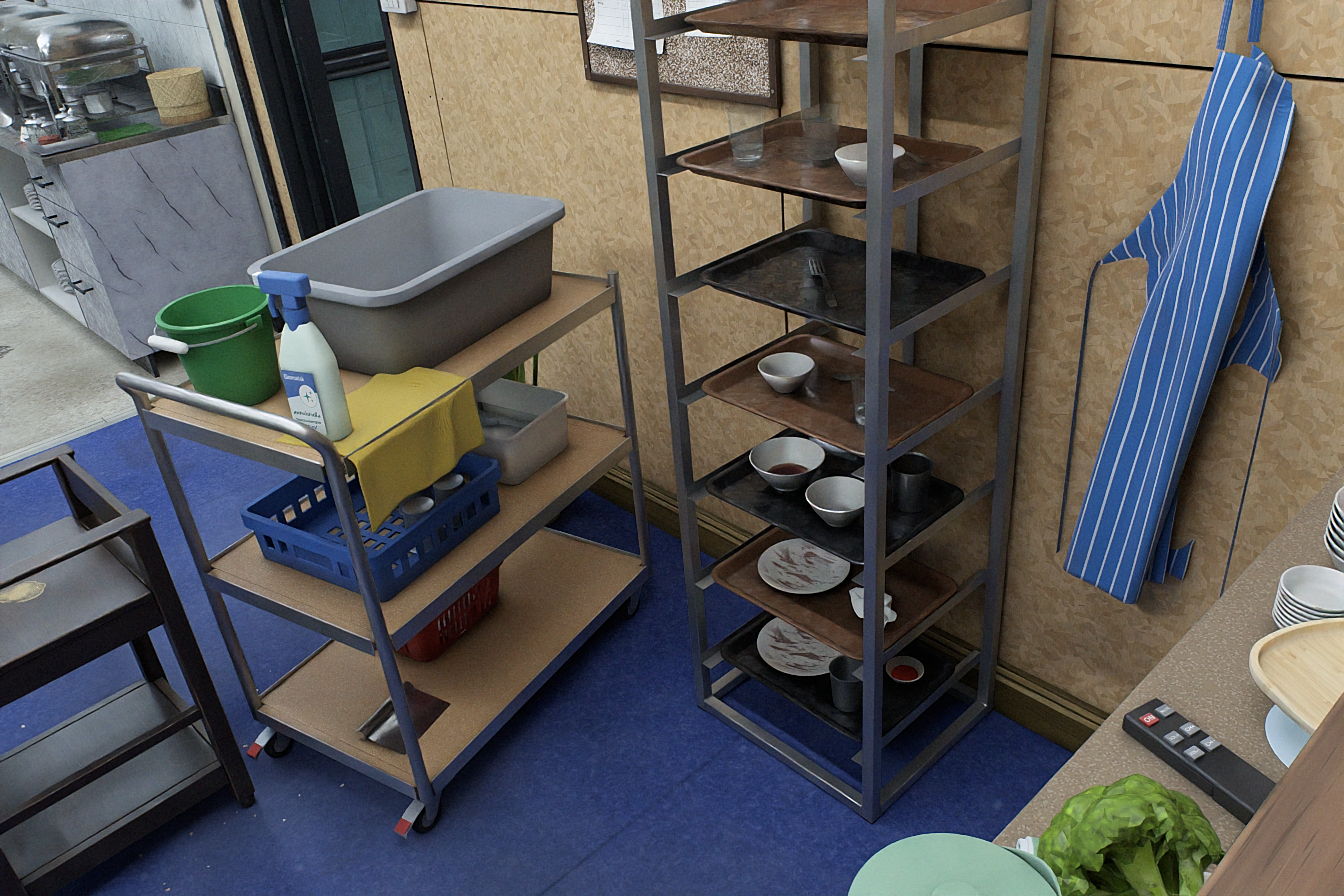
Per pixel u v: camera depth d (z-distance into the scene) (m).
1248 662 1.104
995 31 1.643
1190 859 0.777
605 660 2.465
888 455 1.675
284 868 2.037
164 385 1.750
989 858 0.659
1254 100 1.376
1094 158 1.609
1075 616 1.988
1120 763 1.006
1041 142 1.640
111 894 2.019
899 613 2.002
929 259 1.807
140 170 3.765
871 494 1.650
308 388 1.671
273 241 4.133
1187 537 1.751
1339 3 1.306
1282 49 1.370
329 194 4.045
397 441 1.744
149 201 3.817
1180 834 0.759
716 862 1.966
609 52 2.282
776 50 1.950
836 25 1.577
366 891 1.976
